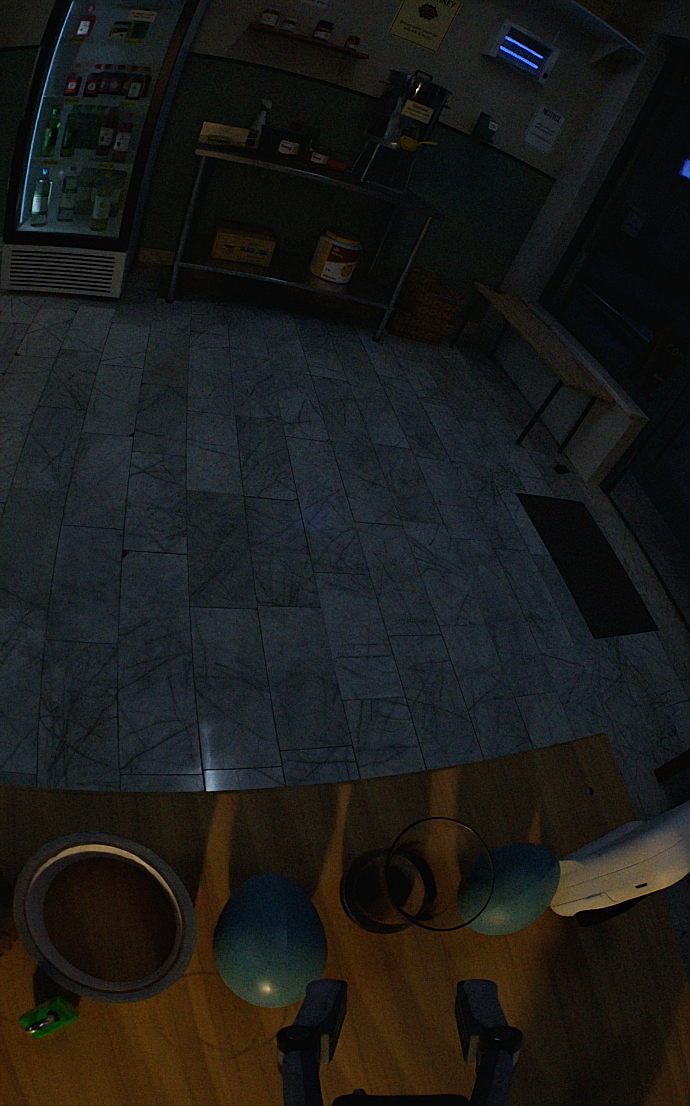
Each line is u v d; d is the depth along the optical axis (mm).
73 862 231
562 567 1960
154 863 214
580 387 2205
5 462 1374
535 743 1372
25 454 1423
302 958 197
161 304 2298
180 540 1432
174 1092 152
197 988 207
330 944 250
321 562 1561
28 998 163
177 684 1152
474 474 2185
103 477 1480
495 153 2458
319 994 125
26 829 233
